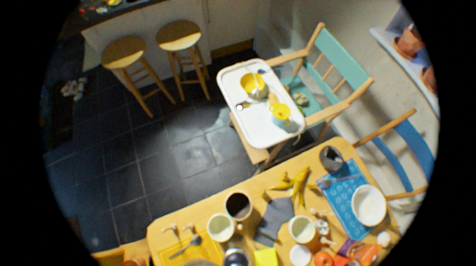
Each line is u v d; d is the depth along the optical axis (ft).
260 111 2.544
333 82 3.989
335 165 2.084
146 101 5.484
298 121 2.484
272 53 5.423
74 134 4.933
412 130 2.195
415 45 1.949
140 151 4.775
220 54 6.222
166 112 5.323
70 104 5.406
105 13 2.856
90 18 2.818
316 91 4.325
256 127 2.433
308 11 3.809
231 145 4.903
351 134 3.834
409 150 2.712
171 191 4.345
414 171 2.690
